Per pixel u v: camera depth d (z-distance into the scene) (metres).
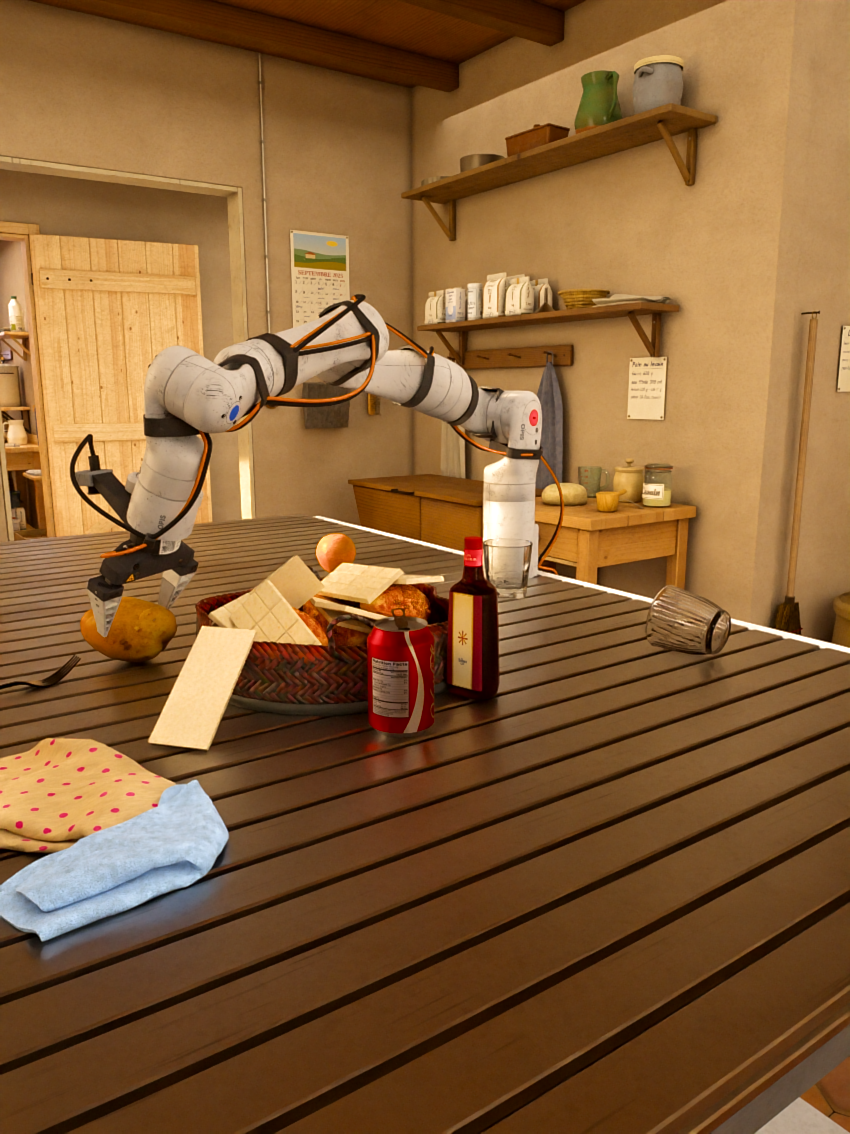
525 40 3.365
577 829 0.657
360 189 3.947
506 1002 0.477
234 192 3.630
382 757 0.788
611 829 0.657
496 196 3.618
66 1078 0.418
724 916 0.547
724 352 2.806
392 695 0.814
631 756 0.788
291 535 1.993
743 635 1.173
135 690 0.965
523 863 0.610
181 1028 0.451
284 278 3.808
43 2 3.078
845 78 2.661
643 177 2.982
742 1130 0.448
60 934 0.526
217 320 5.182
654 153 2.931
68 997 0.474
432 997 0.475
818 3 2.524
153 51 3.333
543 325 3.483
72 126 3.216
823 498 2.987
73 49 3.172
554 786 0.729
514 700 0.931
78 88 3.205
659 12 2.842
